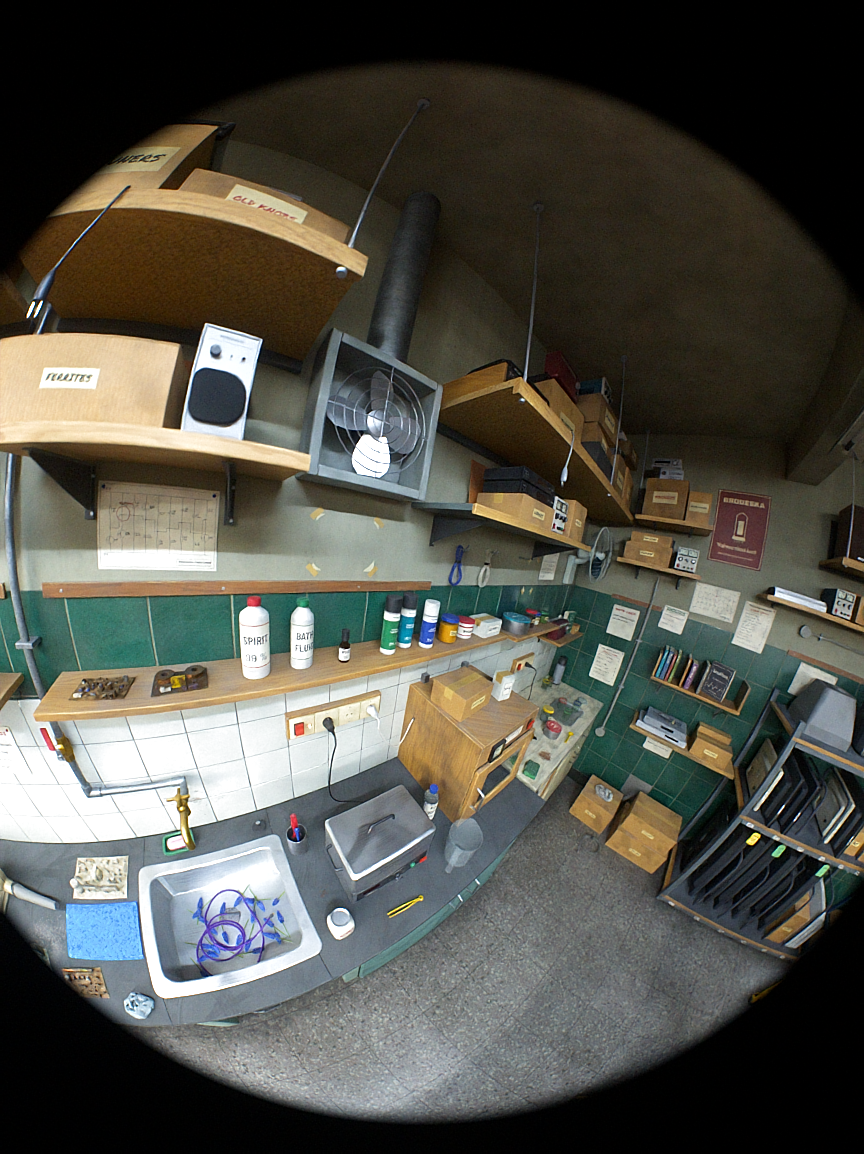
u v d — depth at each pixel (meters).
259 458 0.325
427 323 0.677
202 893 0.487
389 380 0.553
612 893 0.996
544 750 1.320
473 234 0.532
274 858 0.613
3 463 0.172
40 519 0.267
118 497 0.373
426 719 0.992
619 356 0.937
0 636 0.220
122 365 0.186
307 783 0.876
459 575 1.066
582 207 0.326
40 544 0.276
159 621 0.486
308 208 0.189
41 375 0.110
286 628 0.697
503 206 0.402
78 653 0.366
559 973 0.600
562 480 0.708
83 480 0.296
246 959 0.346
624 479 1.360
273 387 0.506
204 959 0.287
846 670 0.539
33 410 0.121
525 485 0.810
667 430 1.382
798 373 0.388
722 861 0.714
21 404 0.103
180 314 0.287
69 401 0.154
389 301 0.495
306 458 0.365
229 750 0.656
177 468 0.438
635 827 1.254
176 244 0.141
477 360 0.839
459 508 0.672
